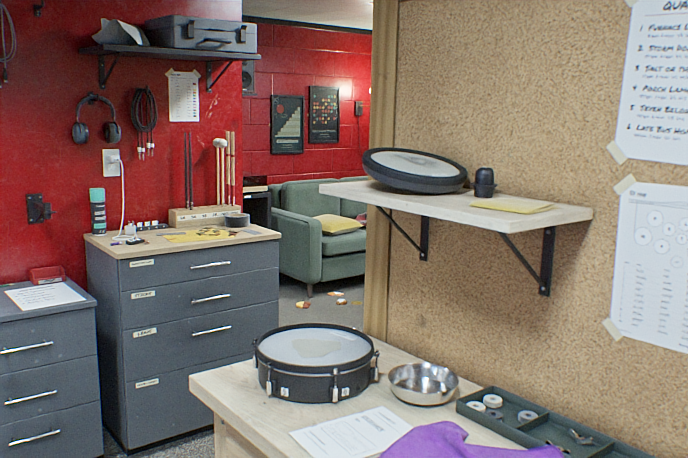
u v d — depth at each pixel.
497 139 1.322
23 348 2.146
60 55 2.477
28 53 2.405
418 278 1.553
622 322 1.142
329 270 4.651
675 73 1.024
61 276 2.532
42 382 2.246
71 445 2.350
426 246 1.515
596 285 1.177
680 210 1.041
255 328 2.747
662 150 1.054
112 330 2.469
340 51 5.377
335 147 5.515
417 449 1.135
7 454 2.211
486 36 1.317
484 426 1.222
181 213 2.785
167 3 2.703
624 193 1.114
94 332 2.334
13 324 2.154
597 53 1.128
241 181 3.072
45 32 2.429
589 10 1.131
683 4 1.002
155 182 2.806
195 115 2.868
